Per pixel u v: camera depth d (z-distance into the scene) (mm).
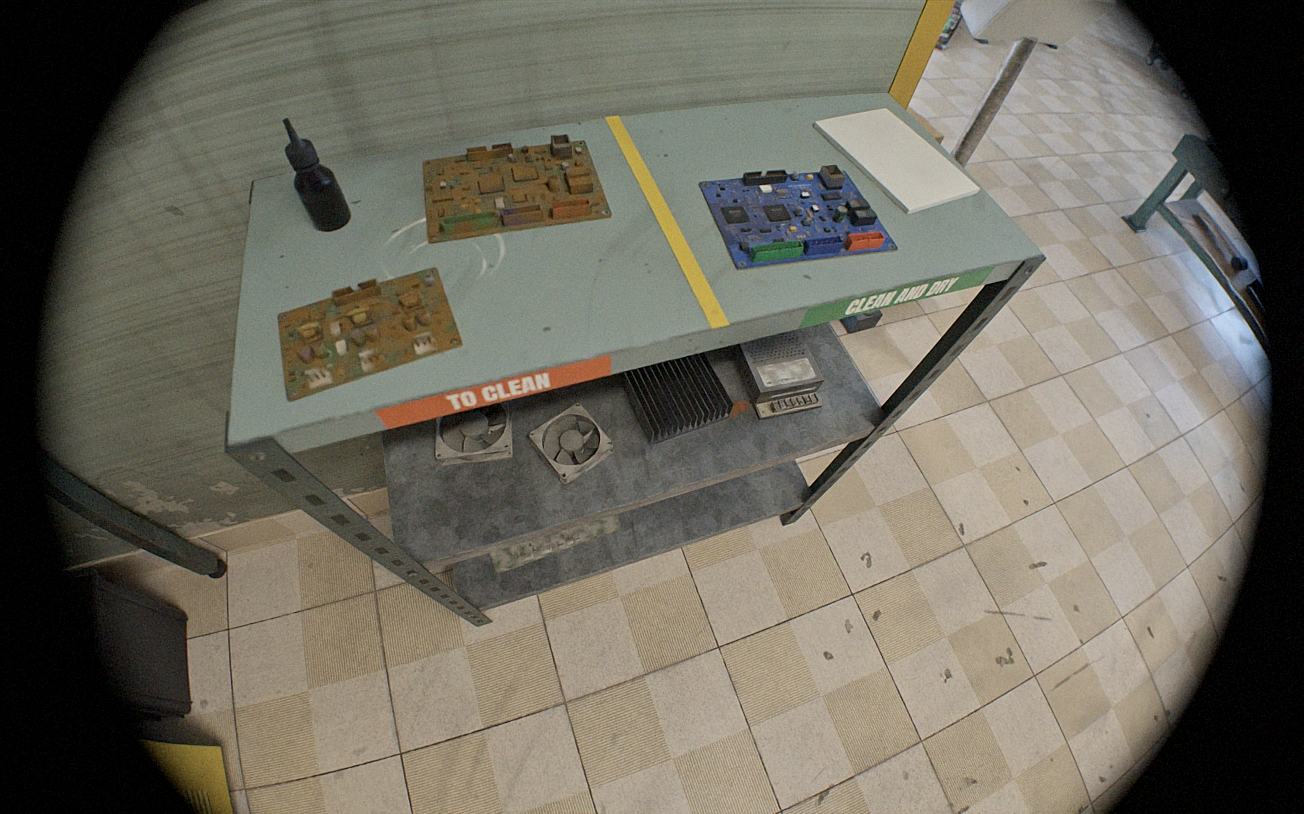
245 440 319
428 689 934
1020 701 988
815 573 1103
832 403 774
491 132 507
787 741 935
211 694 878
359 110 443
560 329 381
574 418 703
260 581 998
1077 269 1688
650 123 521
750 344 767
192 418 680
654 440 711
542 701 942
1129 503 1240
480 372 358
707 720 946
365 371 349
